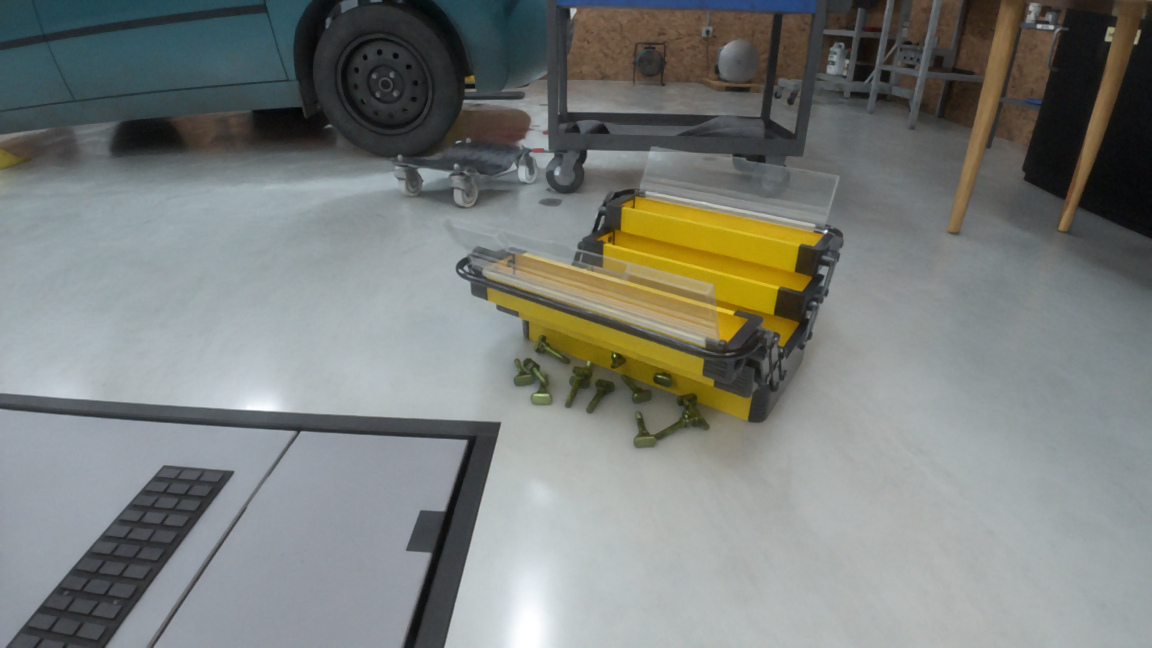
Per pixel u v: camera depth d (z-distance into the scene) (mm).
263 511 652
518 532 636
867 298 1182
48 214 1703
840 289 1220
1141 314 1131
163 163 2313
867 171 2217
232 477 700
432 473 719
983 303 1168
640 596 564
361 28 2026
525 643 518
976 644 504
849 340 1024
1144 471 703
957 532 628
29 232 1548
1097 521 631
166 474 690
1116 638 494
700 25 5022
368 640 516
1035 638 504
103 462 711
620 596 564
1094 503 657
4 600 516
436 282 1231
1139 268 1373
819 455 751
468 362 950
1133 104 1602
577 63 5225
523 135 2753
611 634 527
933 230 1589
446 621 536
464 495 685
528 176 1930
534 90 4498
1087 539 608
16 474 680
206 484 681
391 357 960
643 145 1707
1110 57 1379
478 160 1868
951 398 864
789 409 842
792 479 712
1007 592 553
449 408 838
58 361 928
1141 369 934
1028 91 2894
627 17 5018
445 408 838
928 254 1417
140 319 1070
